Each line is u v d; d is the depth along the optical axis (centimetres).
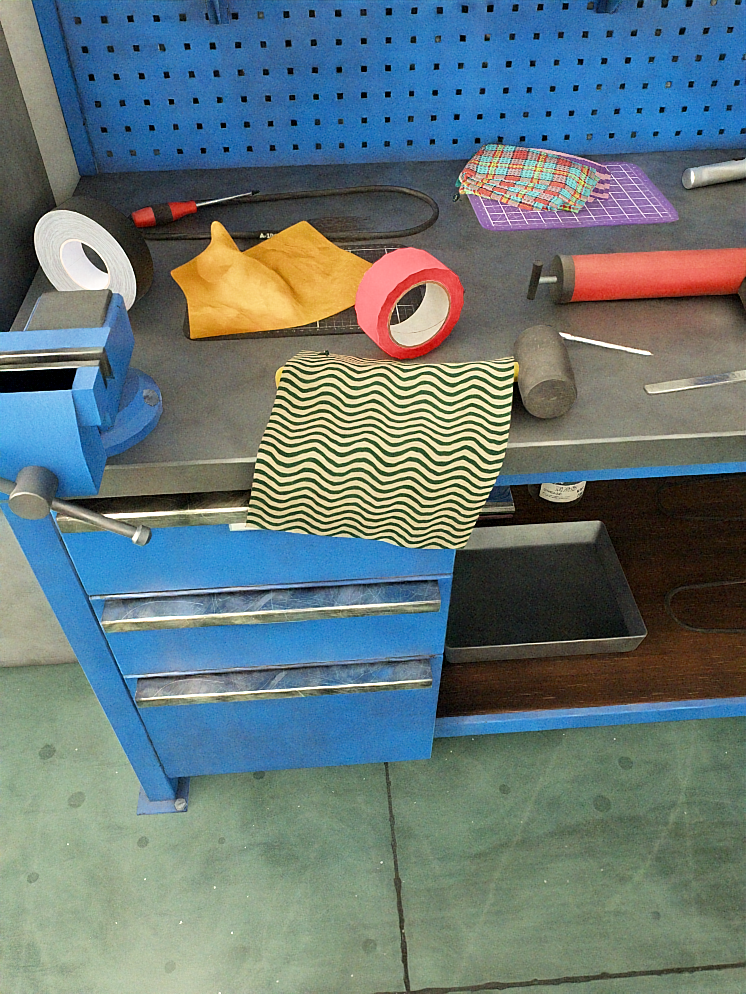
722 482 168.4
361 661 107.8
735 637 139.8
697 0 114.1
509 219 112.0
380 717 119.5
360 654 106.3
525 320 93.4
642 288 93.1
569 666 135.8
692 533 157.9
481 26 114.5
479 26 114.5
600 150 129.1
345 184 121.8
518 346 82.5
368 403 79.9
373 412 79.5
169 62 115.0
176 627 93.0
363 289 83.2
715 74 121.7
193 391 84.0
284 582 93.6
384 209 115.4
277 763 128.2
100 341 67.1
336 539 88.6
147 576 90.9
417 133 125.0
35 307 78.3
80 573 89.7
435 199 117.7
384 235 108.0
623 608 142.5
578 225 110.5
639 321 93.0
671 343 89.7
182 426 79.7
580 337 88.9
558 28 115.5
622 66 119.9
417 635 103.9
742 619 142.6
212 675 106.7
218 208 116.1
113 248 86.8
